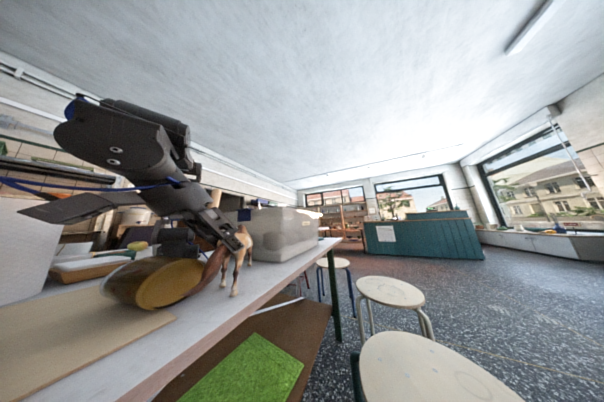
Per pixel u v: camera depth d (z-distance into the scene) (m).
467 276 1.476
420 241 2.336
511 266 1.715
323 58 1.347
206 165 2.696
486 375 0.274
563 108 1.940
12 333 0.135
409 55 1.352
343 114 2.053
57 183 1.326
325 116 2.077
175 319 0.149
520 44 1.249
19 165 1.085
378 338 0.372
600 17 1.143
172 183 0.177
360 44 1.253
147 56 1.275
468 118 2.243
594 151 1.752
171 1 0.974
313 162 3.608
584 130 1.799
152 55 1.270
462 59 1.405
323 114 2.037
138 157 0.119
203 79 1.492
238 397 0.388
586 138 1.794
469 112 2.116
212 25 1.097
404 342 0.356
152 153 0.125
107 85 1.512
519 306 0.953
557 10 1.094
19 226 0.212
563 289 1.144
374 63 1.408
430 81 1.615
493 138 2.846
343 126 2.308
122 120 0.114
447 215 2.240
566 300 0.998
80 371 0.098
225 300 0.186
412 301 0.534
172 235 0.345
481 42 1.274
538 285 1.226
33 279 0.224
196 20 1.068
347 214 5.206
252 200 3.507
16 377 0.093
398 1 1.016
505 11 1.088
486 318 0.853
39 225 0.229
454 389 0.254
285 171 4.134
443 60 1.406
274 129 2.312
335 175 4.659
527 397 0.475
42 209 0.111
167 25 1.087
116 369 0.098
